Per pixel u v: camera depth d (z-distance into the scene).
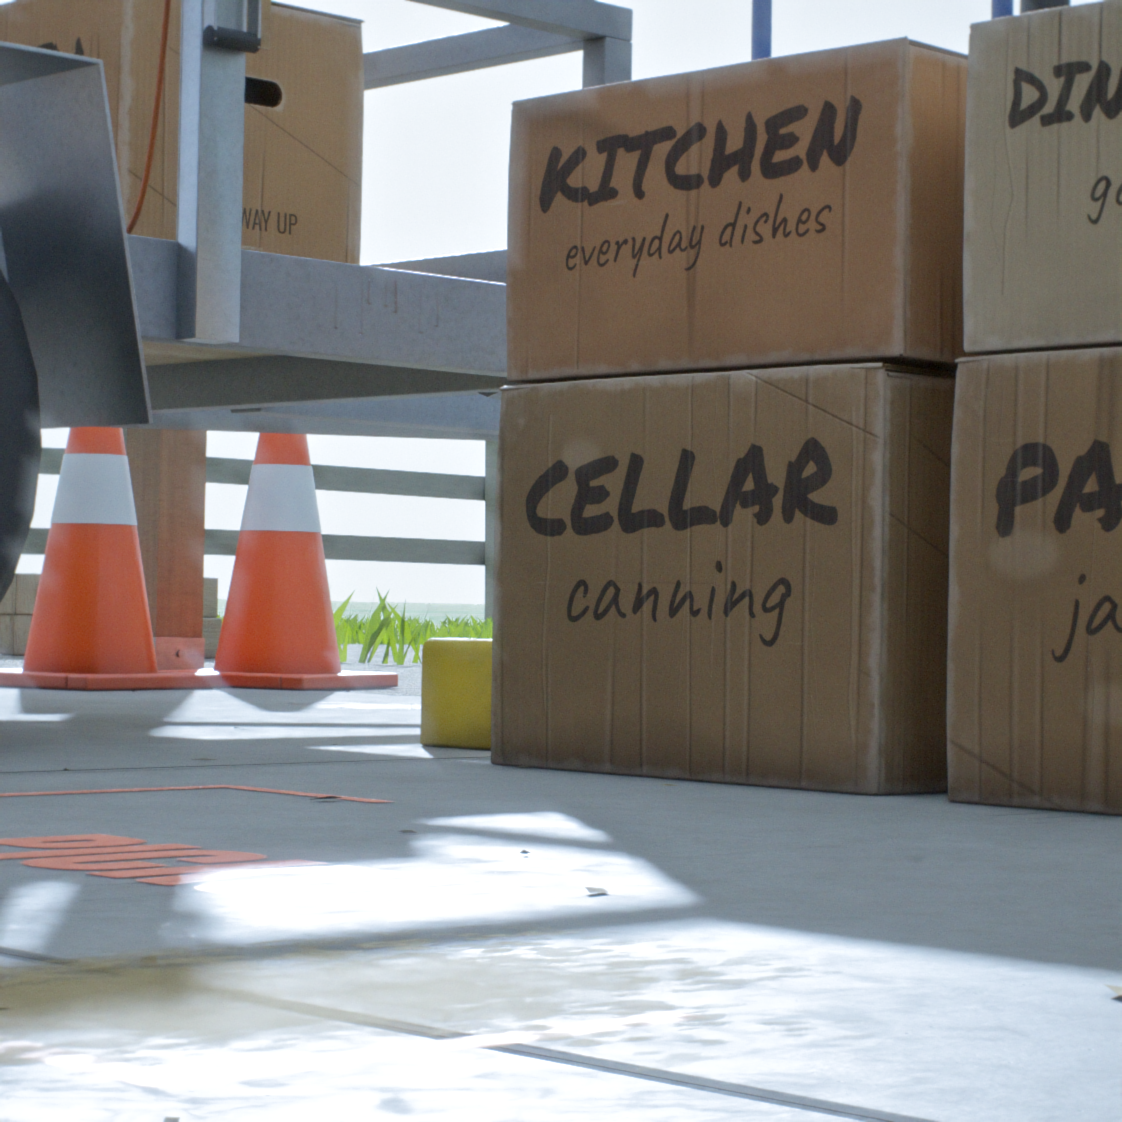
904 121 1.988
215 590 6.065
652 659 2.136
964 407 1.929
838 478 2.008
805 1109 0.748
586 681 2.188
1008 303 1.904
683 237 2.131
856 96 2.017
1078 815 1.832
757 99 2.083
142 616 3.961
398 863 1.399
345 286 2.571
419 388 3.018
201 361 3.296
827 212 2.033
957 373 1.936
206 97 2.422
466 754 2.418
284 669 4.097
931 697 2.020
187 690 3.930
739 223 2.092
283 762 2.244
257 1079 0.762
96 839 1.492
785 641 2.040
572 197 2.217
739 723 2.071
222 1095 0.736
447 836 1.566
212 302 2.427
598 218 2.196
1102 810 1.838
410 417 3.449
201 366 3.303
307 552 4.146
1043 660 1.873
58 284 2.228
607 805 1.835
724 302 2.100
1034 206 1.891
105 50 2.795
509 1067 0.790
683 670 2.113
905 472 1.999
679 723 2.115
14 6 2.920
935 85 2.011
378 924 1.133
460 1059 0.802
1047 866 1.456
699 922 1.164
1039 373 1.881
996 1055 0.830
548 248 2.235
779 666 2.044
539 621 2.229
